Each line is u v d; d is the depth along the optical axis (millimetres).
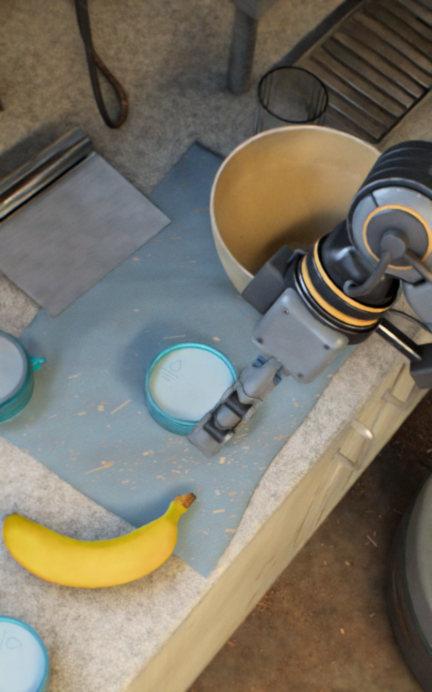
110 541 887
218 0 1172
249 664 1759
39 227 1009
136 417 965
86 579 873
